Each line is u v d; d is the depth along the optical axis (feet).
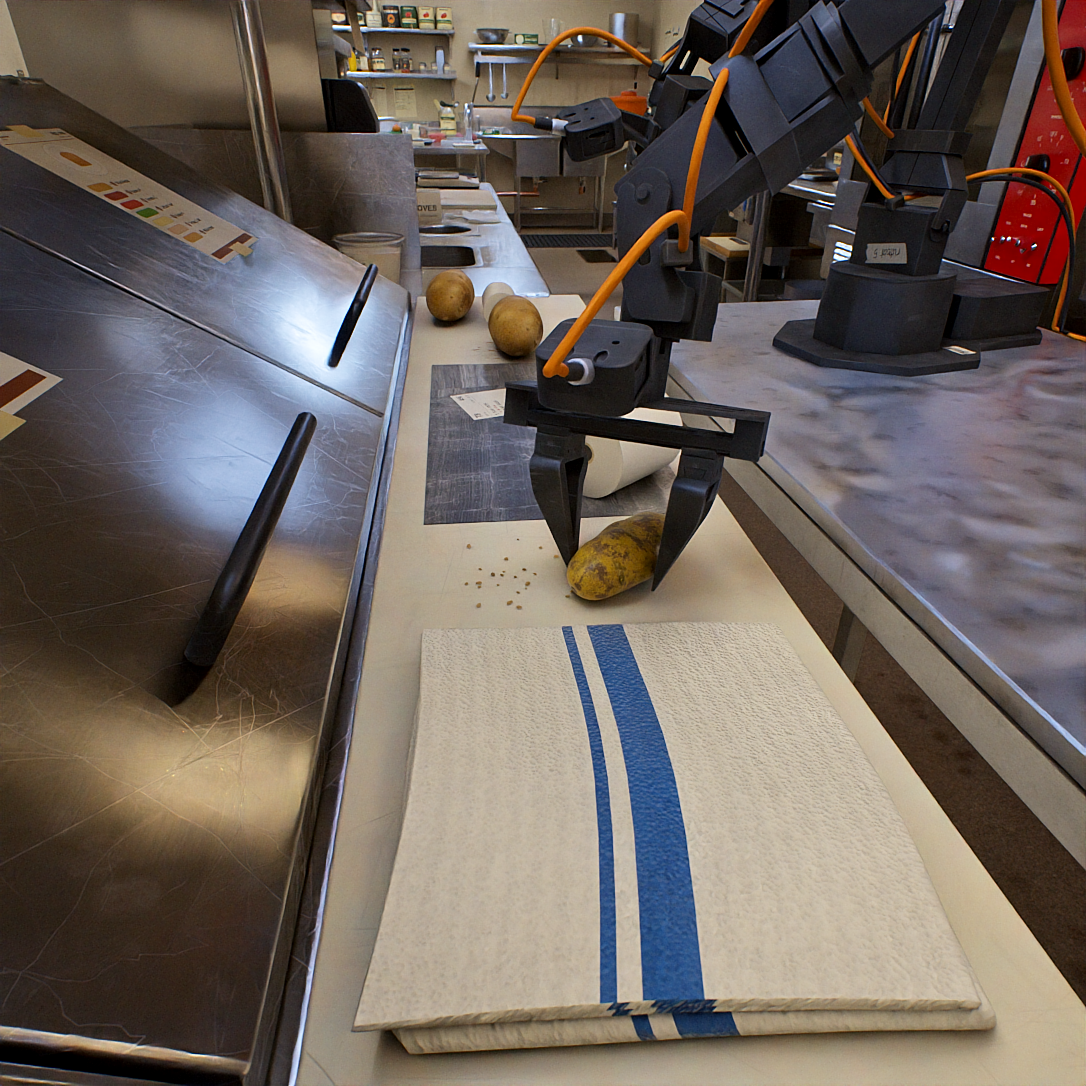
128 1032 0.716
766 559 7.693
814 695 1.192
